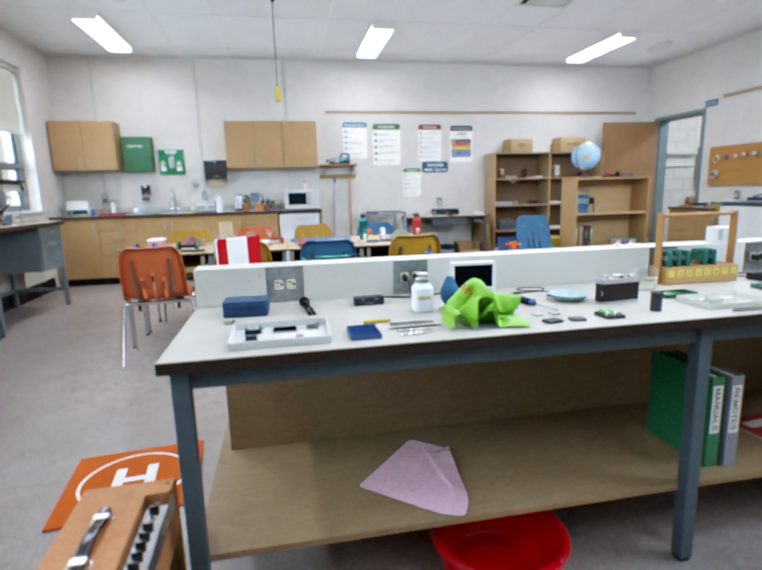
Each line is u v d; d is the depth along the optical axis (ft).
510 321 4.251
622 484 4.890
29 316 16.206
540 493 4.781
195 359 3.596
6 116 18.493
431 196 25.636
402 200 25.385
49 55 21.357
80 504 3.880
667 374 5.590
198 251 12.424
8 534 5.612
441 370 6.074
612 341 4.362
